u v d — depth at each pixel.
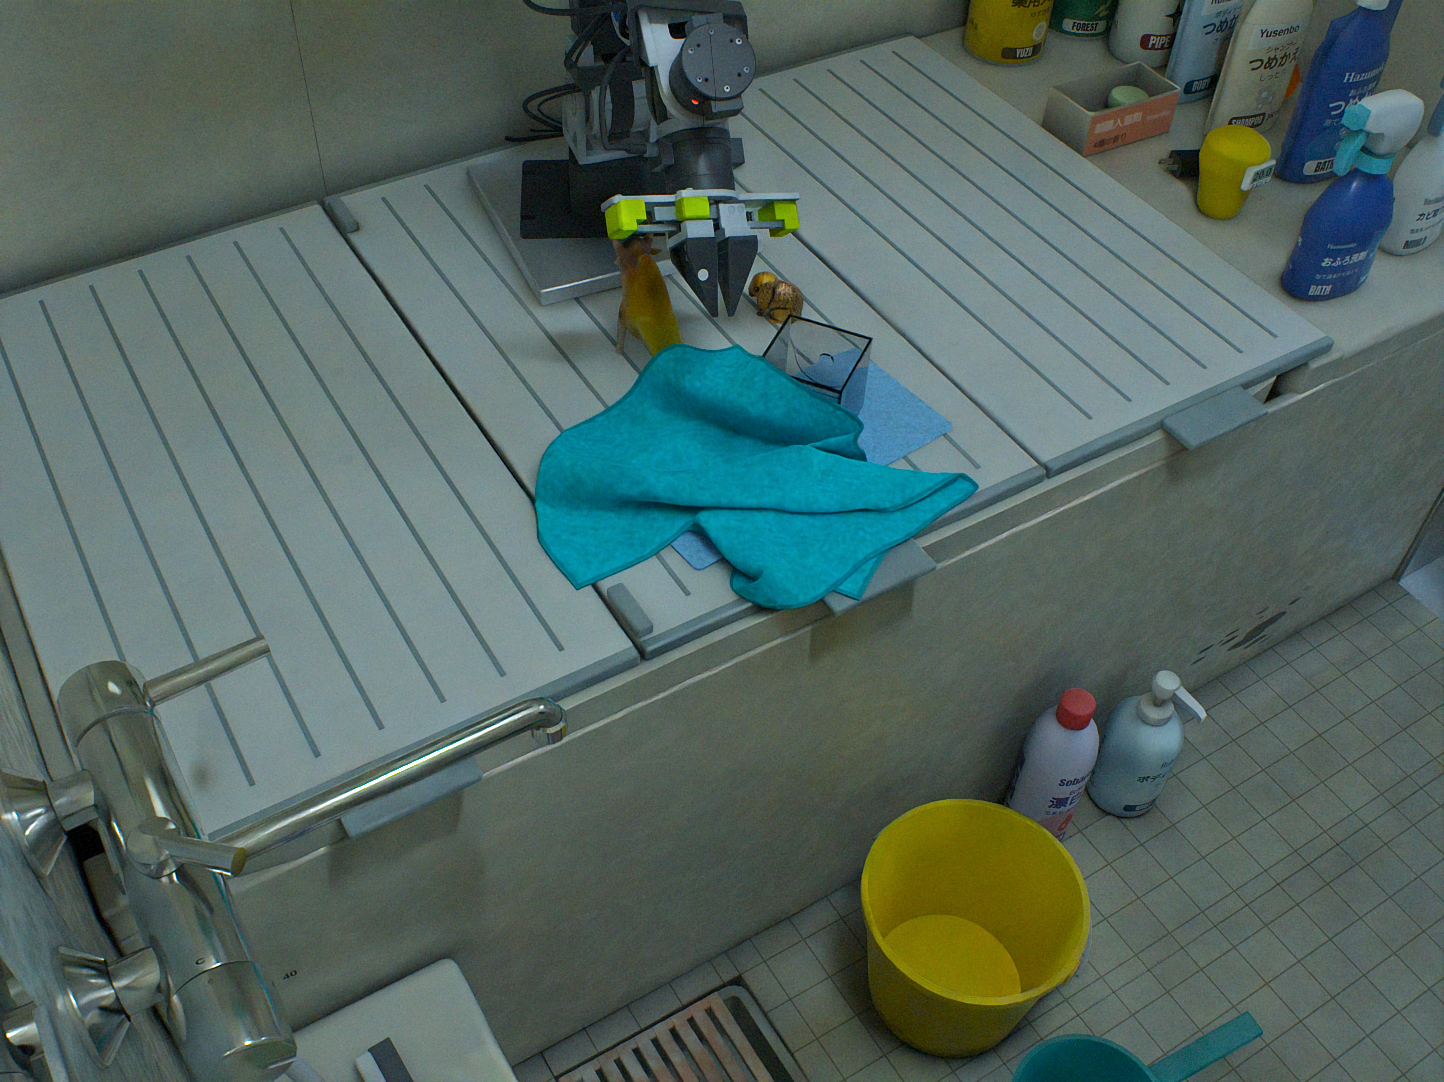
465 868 1.105
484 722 0.856
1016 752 1.563
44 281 1.344
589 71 1.274
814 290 1.367
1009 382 1.283
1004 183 1.507
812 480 1.161
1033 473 1.202
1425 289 1.428
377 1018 1.128
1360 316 1.393
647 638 1.067
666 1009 1.453
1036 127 1.589
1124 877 1.574
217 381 1.252
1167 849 1.600
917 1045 1.418
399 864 1.051
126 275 1.354
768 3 1.608
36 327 1.297
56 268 1.358
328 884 1.019
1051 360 1.306
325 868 1.004
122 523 1.131
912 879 1.476
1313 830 1.622
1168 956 1.511
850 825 1.449
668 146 1.086
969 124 1.588
